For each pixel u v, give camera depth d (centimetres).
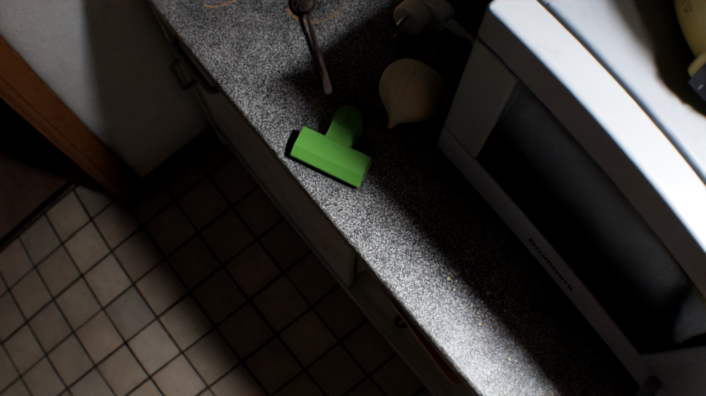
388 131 59.7
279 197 128.8
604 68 33.8
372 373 139.1
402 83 54.5
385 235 56.7
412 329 67.9
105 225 149.9
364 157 56.9
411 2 59.9
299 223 129.3
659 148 31.8
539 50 33.6
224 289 145.1
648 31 33.9
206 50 62.6
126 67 107.6
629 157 31.9
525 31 34.0
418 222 57.0
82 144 113.9
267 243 148.3
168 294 144.7
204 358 140.2
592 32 33.8
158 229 149.5
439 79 55.2
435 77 54.9
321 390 138.0
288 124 60.0
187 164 154.4
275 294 144.7
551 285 55.1
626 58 33.3
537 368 52.8
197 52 62.6
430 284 55.3
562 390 52.1
